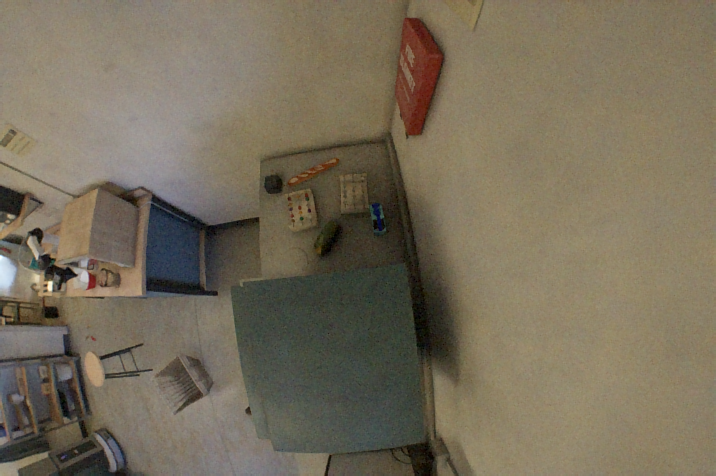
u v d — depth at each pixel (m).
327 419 0.418
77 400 1.400
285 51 0.576
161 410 1.597
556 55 0.141
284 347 0.455
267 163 1.118
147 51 0.395
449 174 0.514
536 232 0.253
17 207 0.545
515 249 0.305
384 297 0.473
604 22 0.075
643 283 0.101
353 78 0.736
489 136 0.321
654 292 0.089
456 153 0.456
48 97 0.304
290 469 1.496
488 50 0.246
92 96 0.420
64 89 0.326
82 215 0.743
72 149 0.566
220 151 0.999
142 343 1.745
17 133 0.306
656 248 0.089
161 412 1.591
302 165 1.107
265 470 1.485
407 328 0.459
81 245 0.706
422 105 0.525
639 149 0.092
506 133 0.276
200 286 1.692
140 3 0.254
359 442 0.403
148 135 0.729
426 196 0.716
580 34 0.102
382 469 0.655
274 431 0.410
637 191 0.102
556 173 0.200
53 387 1.097
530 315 0.271
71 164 0.637
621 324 0.120
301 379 0.440
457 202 0.498
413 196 0.871
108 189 0.960
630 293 0.114
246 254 1.944
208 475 1.429
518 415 0.267
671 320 0.071
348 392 0.432
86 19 0.202
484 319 0.416
